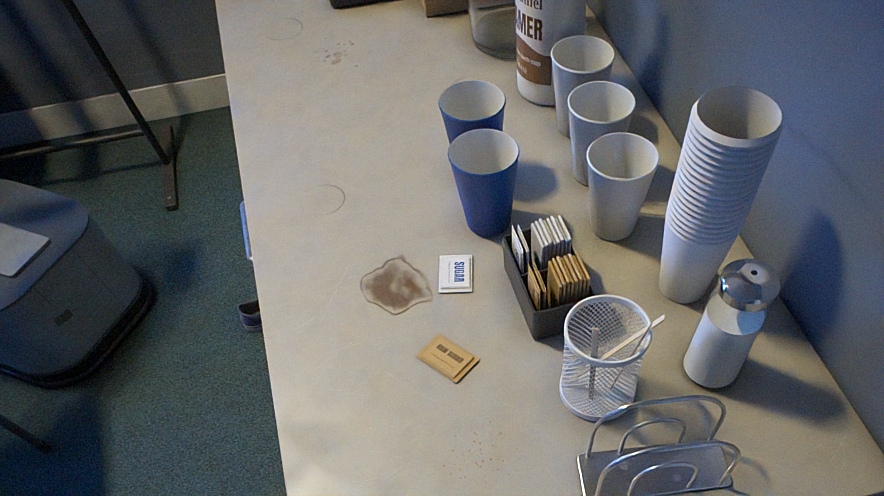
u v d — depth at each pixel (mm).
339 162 766
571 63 751
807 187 582
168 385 1699
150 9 1957
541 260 630
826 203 564
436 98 825
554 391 608
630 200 641
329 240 704
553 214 722
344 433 587
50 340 1572
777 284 499
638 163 664
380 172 757
